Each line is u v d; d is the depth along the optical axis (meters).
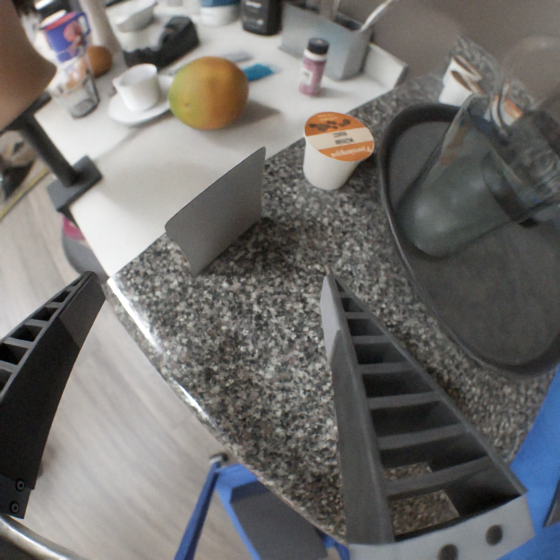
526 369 0.167
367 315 0.085
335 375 0.084
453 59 0.246
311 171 0.197
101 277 0.578
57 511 0.725
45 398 0.067
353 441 0.059
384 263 0.197
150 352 0.166
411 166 0.222
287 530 0.587
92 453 0.853
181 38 0.367
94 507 0.773
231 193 0.136
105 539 0.724
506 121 0.235
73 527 0.713
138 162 0.321
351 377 0.066
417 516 0.144
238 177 0.130
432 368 0.178
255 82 0.381
